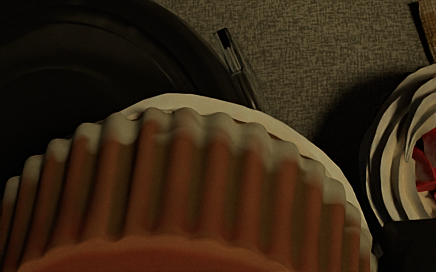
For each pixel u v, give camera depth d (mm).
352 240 87
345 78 231
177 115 89
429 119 176
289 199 81
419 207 183
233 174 81
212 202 74
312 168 90
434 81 175
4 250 79
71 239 70
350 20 231
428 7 220
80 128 91
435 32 220
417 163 184
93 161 84
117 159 83
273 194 81
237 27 241
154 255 69
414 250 91
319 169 91
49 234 73
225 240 70
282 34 237
